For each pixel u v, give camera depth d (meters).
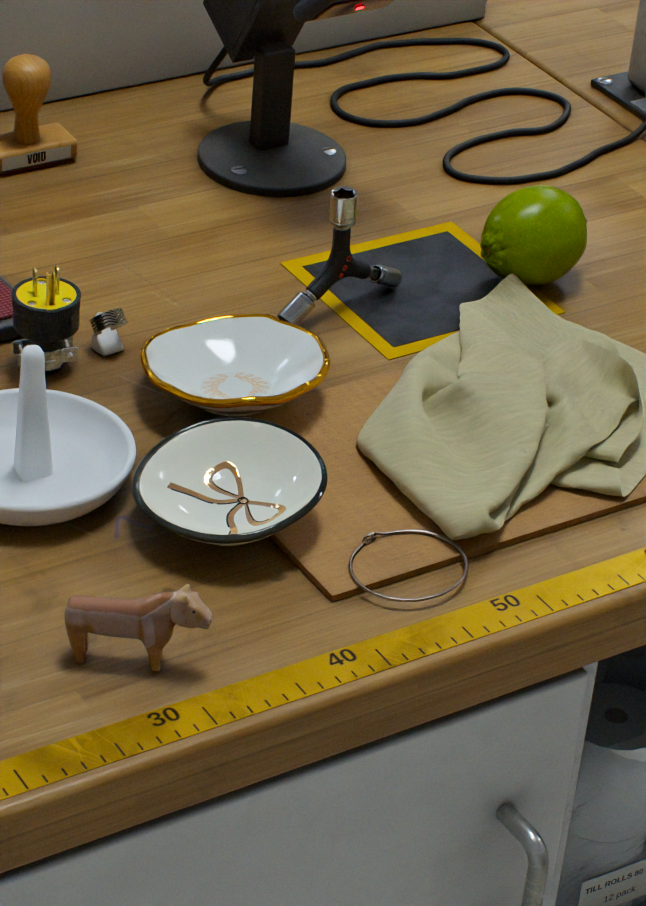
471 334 1.460
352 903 1.293
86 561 1.271
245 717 1.178
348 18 1.801
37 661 1.201
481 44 1.829
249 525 1.290
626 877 1.645
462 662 1.233
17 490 1.308
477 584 1.280
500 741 1.288
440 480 1.317
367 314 1.496
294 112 1.716
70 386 1.406
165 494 1.302
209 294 1.503
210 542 1.256
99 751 1.150
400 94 1.753
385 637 1.237
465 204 1.624
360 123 1.707
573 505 1.339
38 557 1.270
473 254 1.567
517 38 1.848
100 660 1.205
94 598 1.189
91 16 1.679
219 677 1.202
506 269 1.513
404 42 1.818
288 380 1.400
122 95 1.718
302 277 1.527
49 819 1.130
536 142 1.707
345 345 1.466
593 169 1.680
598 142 1.714
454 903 1.343
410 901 1.320
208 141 1.655
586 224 1.614
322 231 1.579
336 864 1.268
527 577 1.289
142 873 1.188
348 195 1.460
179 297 1.497
